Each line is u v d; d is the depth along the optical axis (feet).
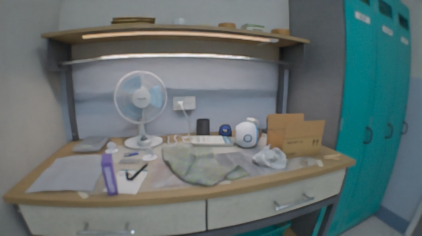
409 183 3.152
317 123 2.318
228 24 2.726
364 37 2.403
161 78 3.217
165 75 3.223
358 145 2.857
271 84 3.776
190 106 3.337
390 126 3.003
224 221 1.820
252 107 3.776
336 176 2.157
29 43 1.793
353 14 2.256
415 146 3.079
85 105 2.961
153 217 1.607
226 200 1.761
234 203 1.795
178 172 1.896
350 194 3.150
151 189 1.674
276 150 2.380
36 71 2.036
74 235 1.441
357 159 2.941
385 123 3.025
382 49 2.590
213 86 3.483
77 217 1.416
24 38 1.669
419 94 2.941
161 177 1.901
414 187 2.998
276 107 3.921
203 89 3.448
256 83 3.686
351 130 2.705
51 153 2.412
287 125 2.232
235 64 3.495
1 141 1.348
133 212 1.546
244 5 3.278
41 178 1.579
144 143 2.634
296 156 2.389
